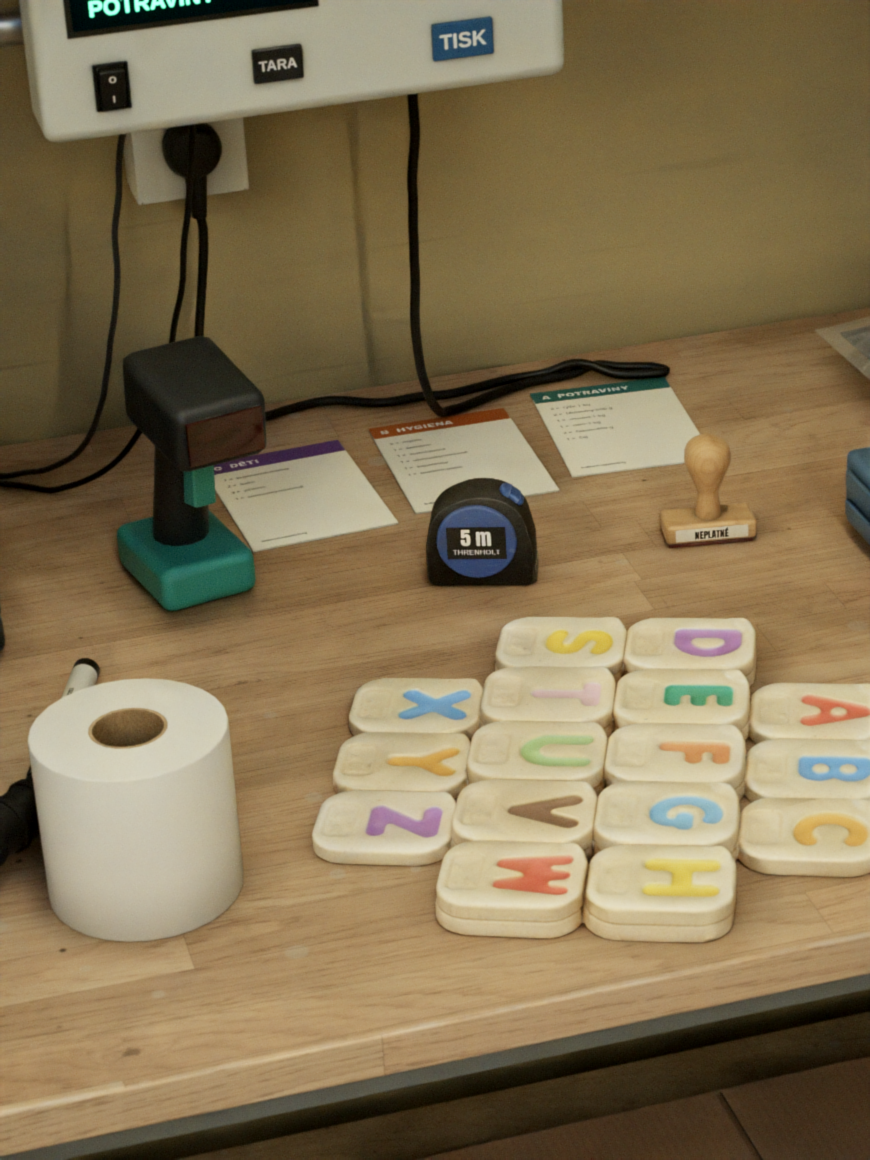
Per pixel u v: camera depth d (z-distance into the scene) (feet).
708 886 5.227
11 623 6.372
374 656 6.158
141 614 6.378
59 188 7.045
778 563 6.431
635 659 5.962
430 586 6.421
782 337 7.521
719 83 7.382
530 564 6.371
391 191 7.276
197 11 5.919
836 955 5.184
